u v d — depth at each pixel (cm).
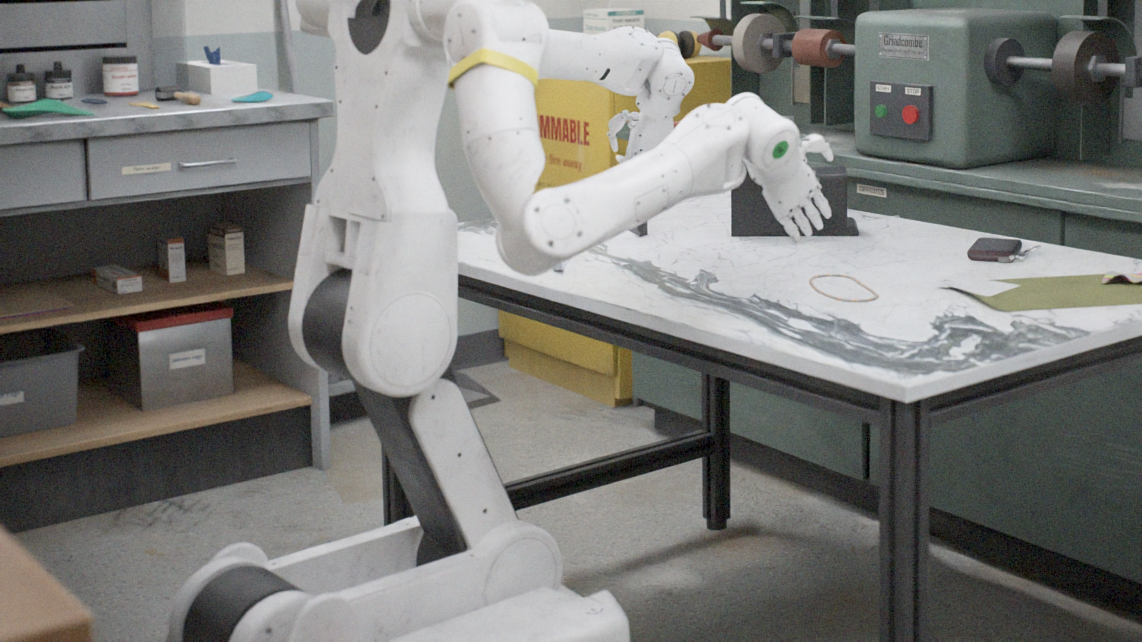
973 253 270.5
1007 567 333.2
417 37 211.5
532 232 190.6
